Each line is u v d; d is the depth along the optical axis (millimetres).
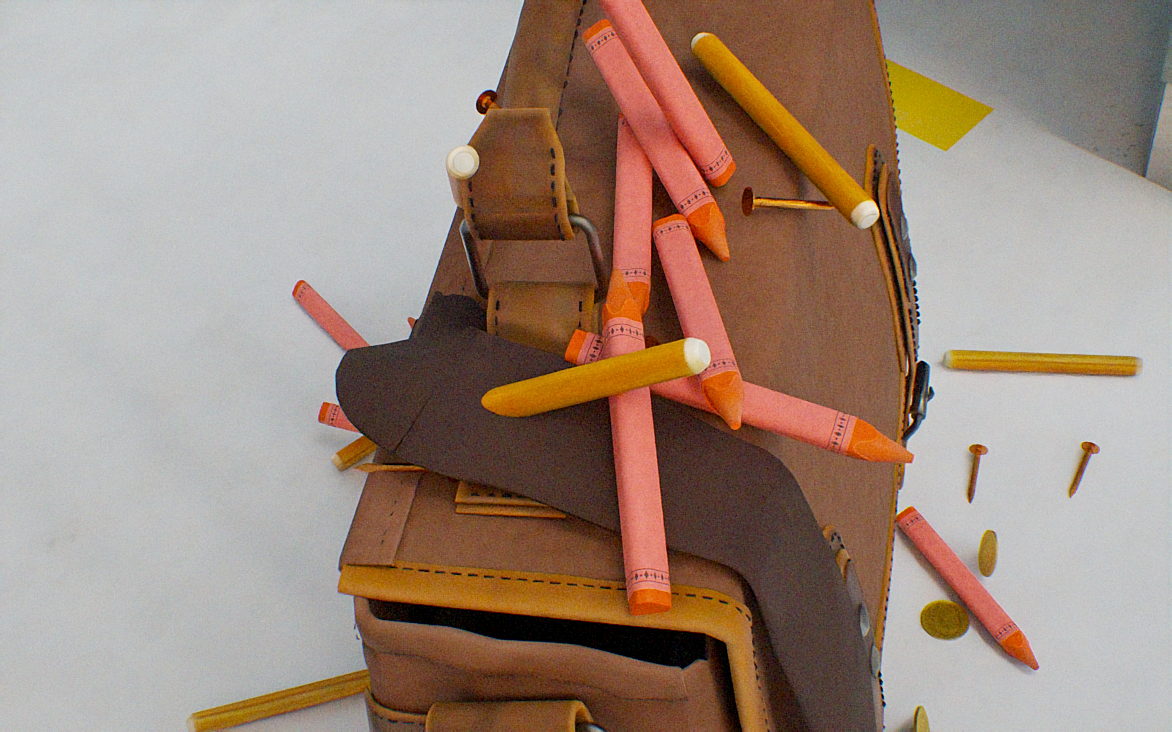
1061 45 1146
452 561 513
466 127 1121
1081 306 993
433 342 556
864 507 662
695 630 491
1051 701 828
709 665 505
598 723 520
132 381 991
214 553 909
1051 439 931
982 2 1180
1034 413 944
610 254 583
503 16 1196
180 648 871
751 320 555
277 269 1045
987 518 899
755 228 586
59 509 933
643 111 599
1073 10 1170
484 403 523
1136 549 882
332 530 915
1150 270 1009
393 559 510
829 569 545
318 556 904
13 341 1016
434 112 1133
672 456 516
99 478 946
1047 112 1104
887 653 849
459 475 515
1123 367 951
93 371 997
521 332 545
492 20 1193
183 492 936
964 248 1028
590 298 541
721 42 651
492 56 1168
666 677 497
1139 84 1117
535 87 525
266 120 1136
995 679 837
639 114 599
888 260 728
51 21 1217
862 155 716
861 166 712
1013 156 1078
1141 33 1150
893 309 742
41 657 872
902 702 831
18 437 968
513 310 546
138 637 877
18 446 963
